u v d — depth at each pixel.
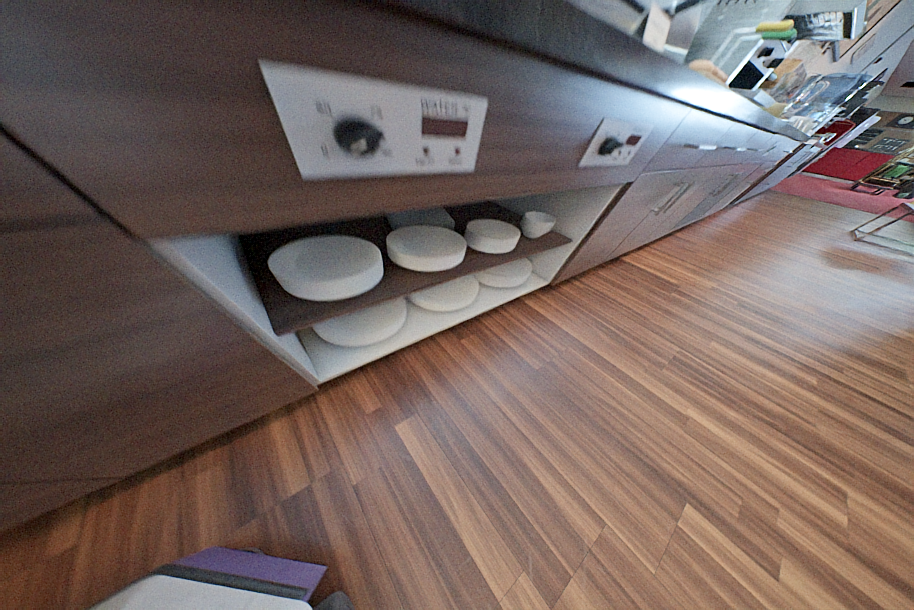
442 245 0.631
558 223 0.885
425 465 0.565
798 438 0.732
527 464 0.592
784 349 1.044
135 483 0.484
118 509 0.454
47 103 0.131
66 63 0.126
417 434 0.614
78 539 0.421
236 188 0.203
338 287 0.451
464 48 0.216
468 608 0.415
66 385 0.250
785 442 0.717
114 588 0.388
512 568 0.457
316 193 0.241
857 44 2.639
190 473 0.505
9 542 0.410
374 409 0.648
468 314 0.833
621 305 1.148
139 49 0.134
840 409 0.834
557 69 0.281
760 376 0.907
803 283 1.579
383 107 0.214
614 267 1.434
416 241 0.631
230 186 0.200
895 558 0.538
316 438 0.581
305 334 0.689
